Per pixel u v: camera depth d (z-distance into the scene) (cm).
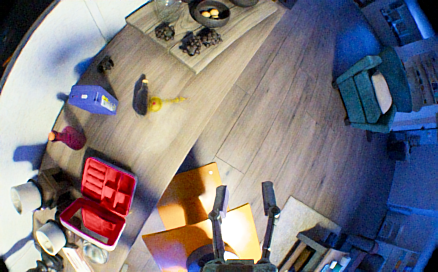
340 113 138.3
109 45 38.1
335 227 134.6
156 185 41.4
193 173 98.2
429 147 107.9
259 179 110.3
